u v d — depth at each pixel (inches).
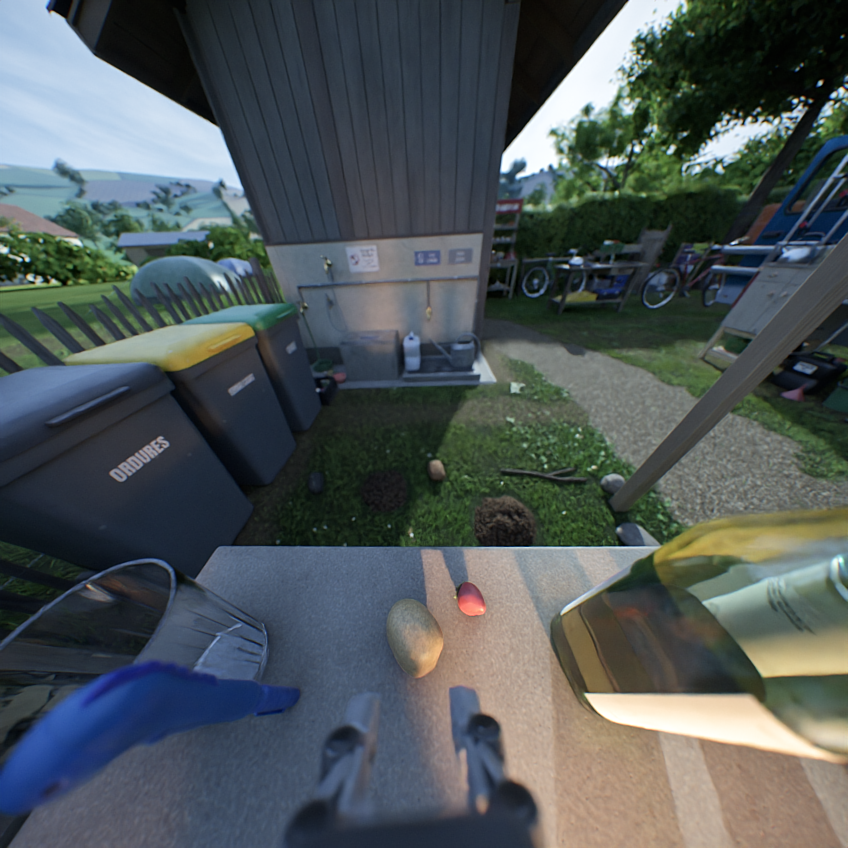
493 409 76.01
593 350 112.33
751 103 158.57
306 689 6.88
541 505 46.79
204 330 39.53
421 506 48.62
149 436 29.32
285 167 70.16
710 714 3.26
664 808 5.12
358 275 88.19
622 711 4.89
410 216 77.45
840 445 56.02
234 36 55.96
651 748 5.75
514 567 9.22
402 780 5.60
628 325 139.03
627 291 159.01
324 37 55.78
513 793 2.36
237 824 5.25
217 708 4.11
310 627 8.04
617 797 5.26
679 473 51.95
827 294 20.46
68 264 800.80
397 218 77.19
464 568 9.29
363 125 64.53
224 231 1123.05
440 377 91.85
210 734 6.29
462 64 57.74
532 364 102.69
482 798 2.41
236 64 58.55
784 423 63.49
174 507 32.61
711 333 121.32
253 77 59.74
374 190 72.99
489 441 63.32
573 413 72.11
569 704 6.39
